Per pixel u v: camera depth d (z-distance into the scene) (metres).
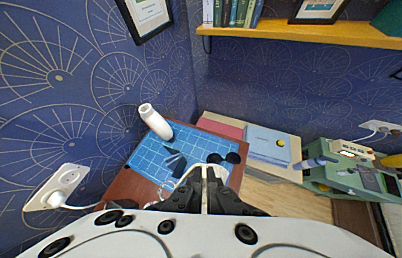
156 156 0.467
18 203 0.219
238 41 0.573
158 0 0.369
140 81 0.436
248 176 1.185
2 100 0.170
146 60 0.427
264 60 0.597
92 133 0.327
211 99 1.061
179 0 0.472
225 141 0.469
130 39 0.341
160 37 0.450
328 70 0.507
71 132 0.276
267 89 0.735
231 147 0.452
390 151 0.697
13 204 0.213
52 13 0.188
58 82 0.226
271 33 0.366
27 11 0.164
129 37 0.336
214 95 1.000
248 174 1.135
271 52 0.552
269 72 0.639
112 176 0.448
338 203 0.922
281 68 0.593
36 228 0.258
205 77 0.871
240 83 0.787
